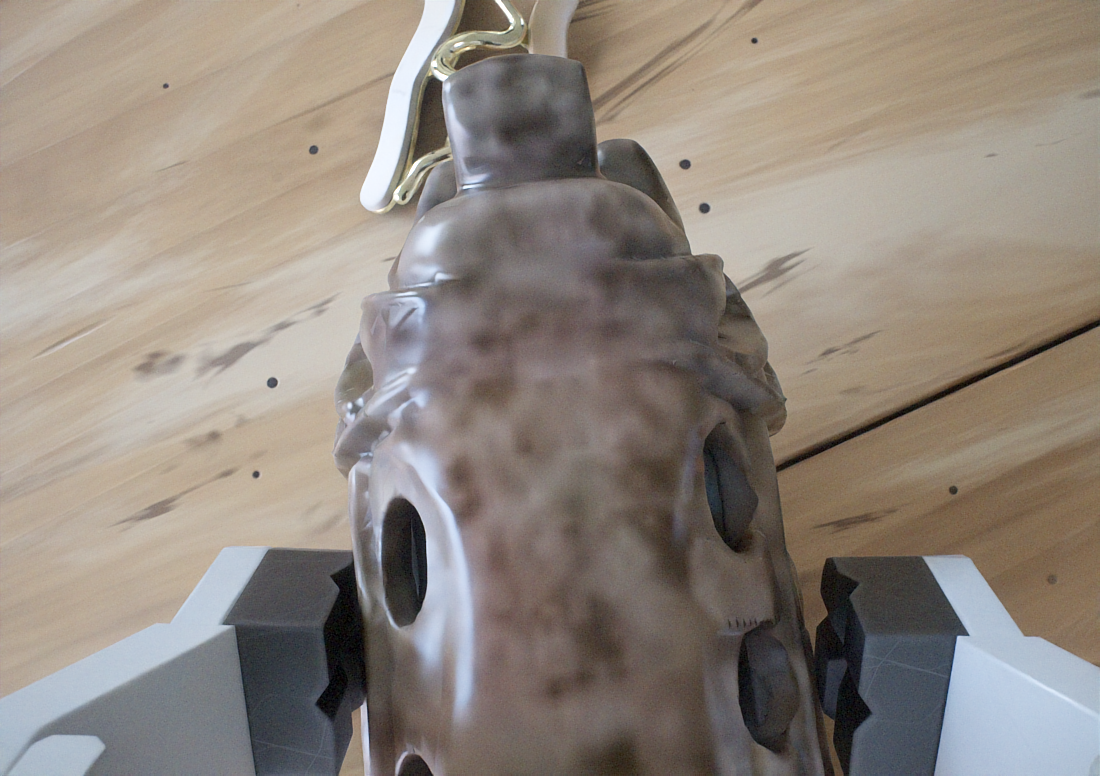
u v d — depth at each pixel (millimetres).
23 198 213
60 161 215
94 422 200
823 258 200
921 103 207
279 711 95
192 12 222
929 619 92
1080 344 193
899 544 185
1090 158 202
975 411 191
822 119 207
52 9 225
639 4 216
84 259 209
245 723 94
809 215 202
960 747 91
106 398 201
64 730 77
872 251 199
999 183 201
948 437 190
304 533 192
